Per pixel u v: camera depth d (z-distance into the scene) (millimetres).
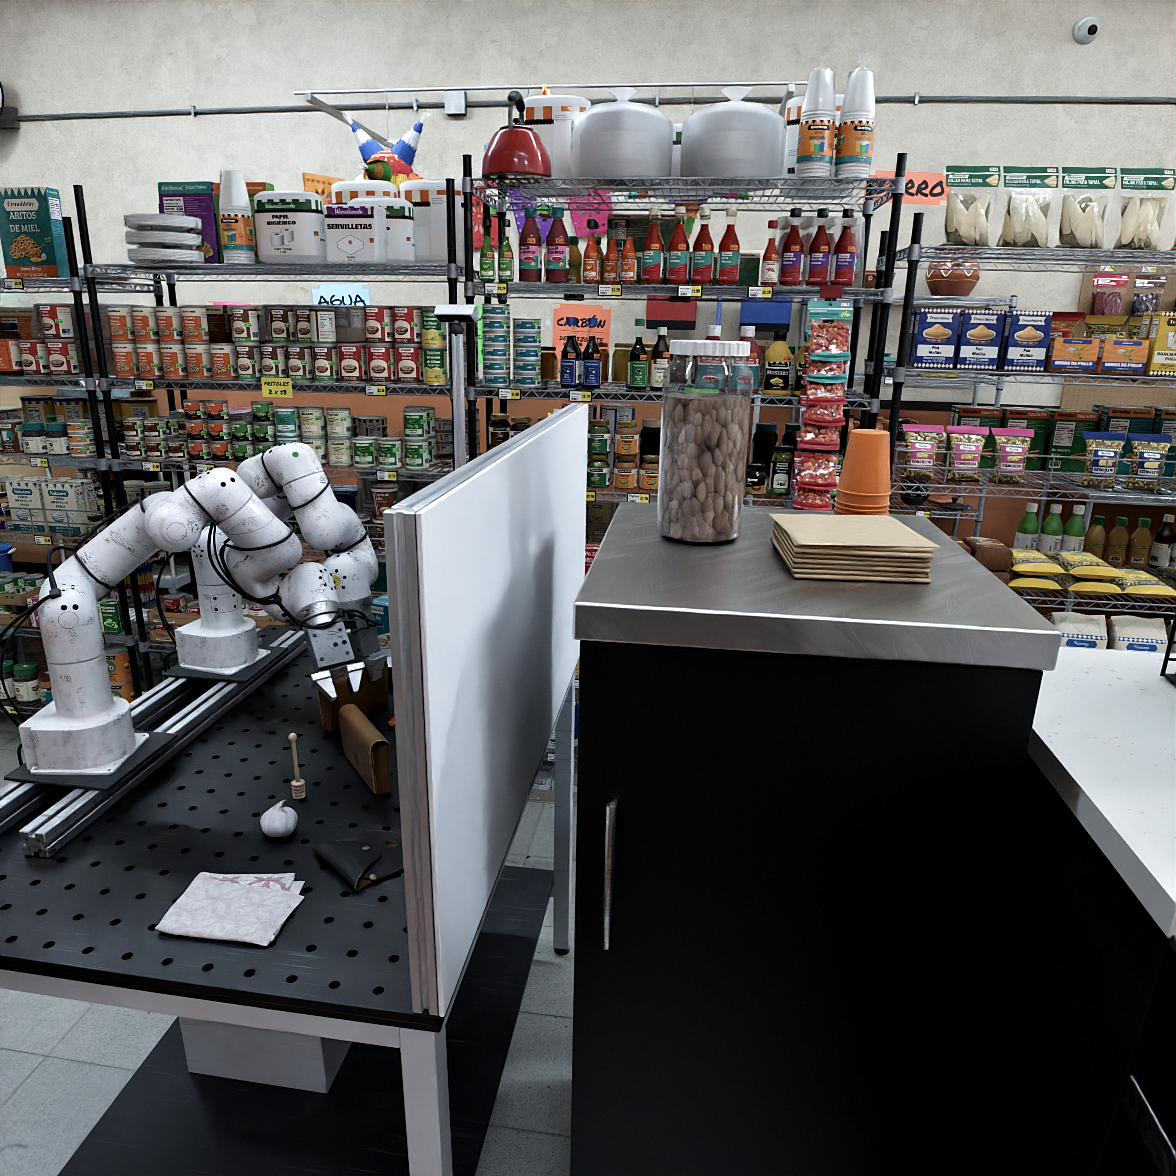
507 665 1108
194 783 1328
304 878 1107
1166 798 873
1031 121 3736
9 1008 1932
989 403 4124
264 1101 1465
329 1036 933
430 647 765
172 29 4118
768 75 3828
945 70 3723
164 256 2548
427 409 2640
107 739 1269
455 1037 1612
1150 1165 793
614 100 3927
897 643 869
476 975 1770
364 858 1122
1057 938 926
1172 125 3661
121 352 2633
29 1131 1634
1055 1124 896
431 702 778
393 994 917
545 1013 1965
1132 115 3672
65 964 945
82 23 4165
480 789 995
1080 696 1121
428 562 745
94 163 4372
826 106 2154
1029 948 996
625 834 993
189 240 2584
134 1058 1811
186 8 4079
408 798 809
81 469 4609
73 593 1223
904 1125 1069
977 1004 1149
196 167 4307
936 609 903
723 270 2309
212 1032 1477
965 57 3697
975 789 914
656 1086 1105
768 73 3825
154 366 2641
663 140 2298
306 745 1457
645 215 2582
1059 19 3602
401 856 1150
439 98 4050
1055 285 3924
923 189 3880
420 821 815
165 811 1250
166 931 992
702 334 4215
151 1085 1488
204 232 2830
